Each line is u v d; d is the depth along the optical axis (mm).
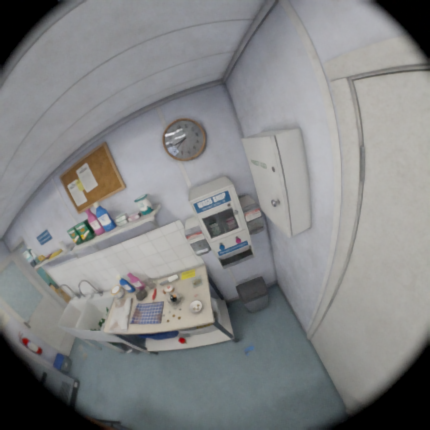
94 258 1221
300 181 519
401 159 150
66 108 347
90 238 986
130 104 699
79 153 868
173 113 919
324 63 205
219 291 1583
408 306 125
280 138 448
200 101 916
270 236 1398
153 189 1093
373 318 252
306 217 588
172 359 1159
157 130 944
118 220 975
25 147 305
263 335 1225
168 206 1162
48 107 258
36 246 1036
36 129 291
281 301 1528
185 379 906
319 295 668
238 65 589
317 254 620
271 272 1672
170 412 506
